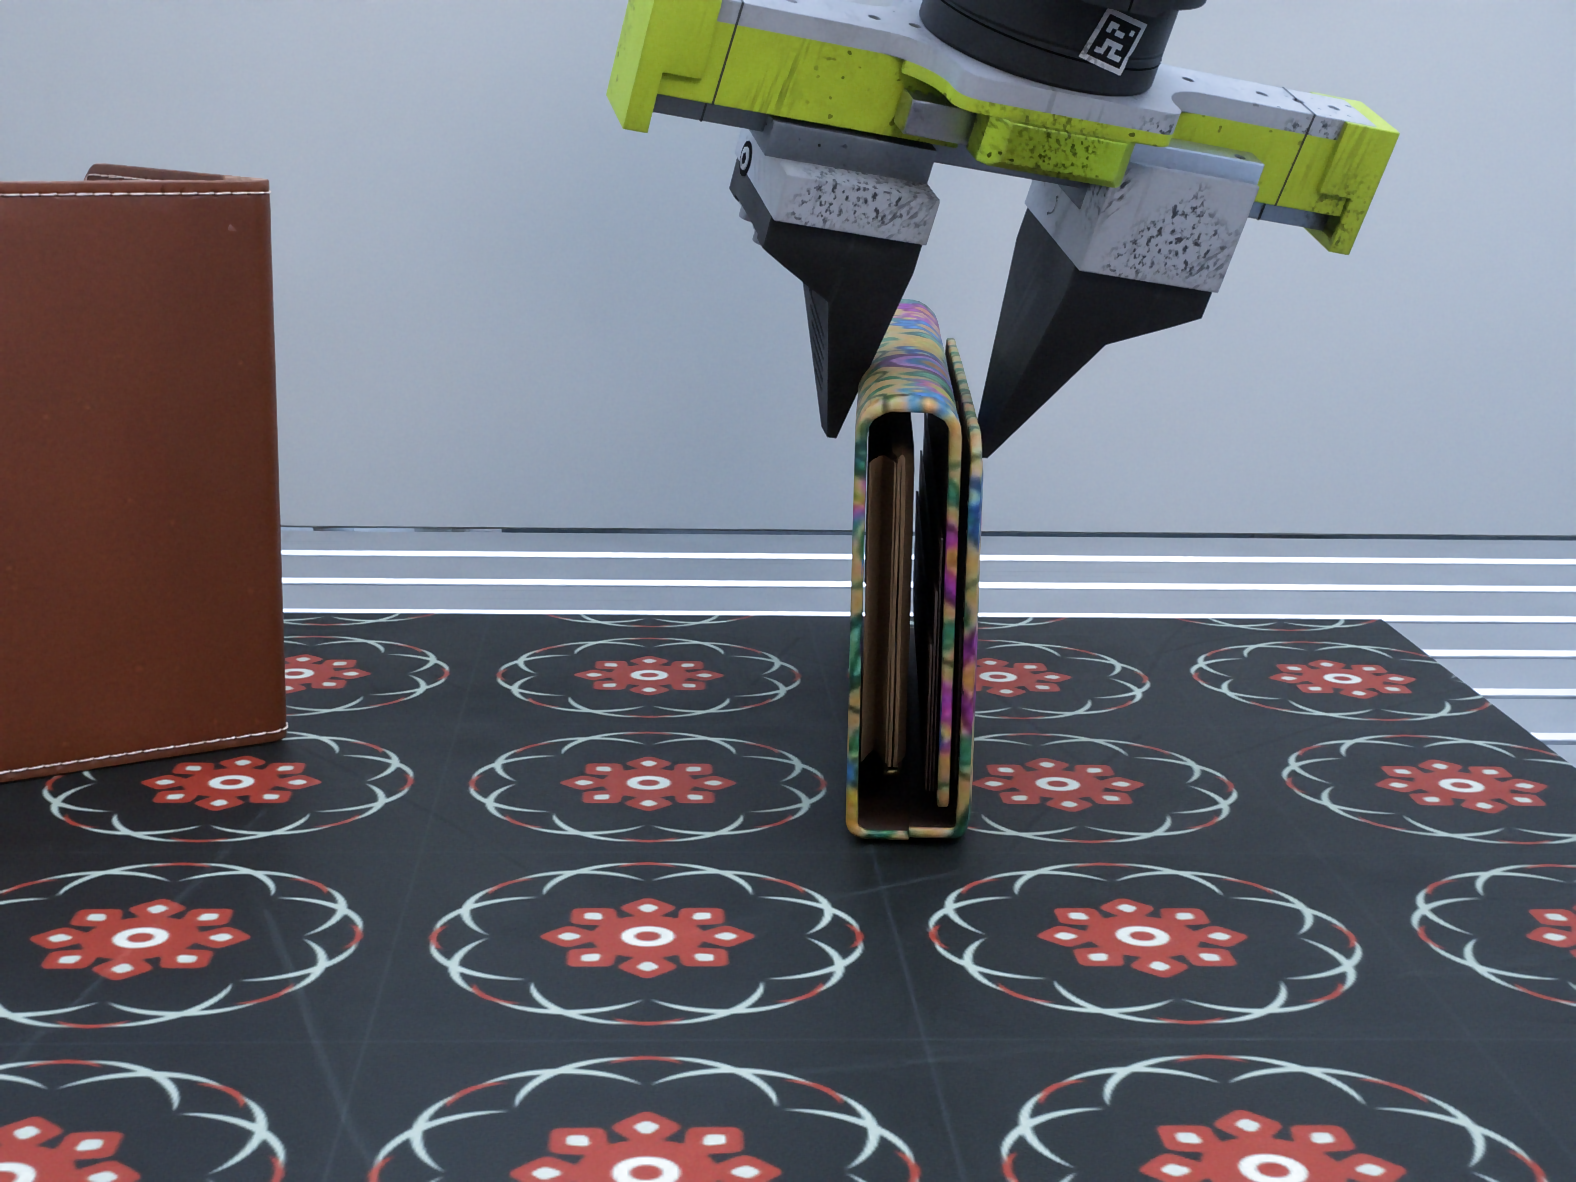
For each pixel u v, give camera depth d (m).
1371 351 0.863
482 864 0.499
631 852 0.508
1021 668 0.668
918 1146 0.373
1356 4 0.834
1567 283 0.861
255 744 0.581
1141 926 0.470
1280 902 0.485
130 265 0.542
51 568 0.545
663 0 0.492
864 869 0.500
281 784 0.551
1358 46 0.838
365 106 0.826
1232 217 0.542
